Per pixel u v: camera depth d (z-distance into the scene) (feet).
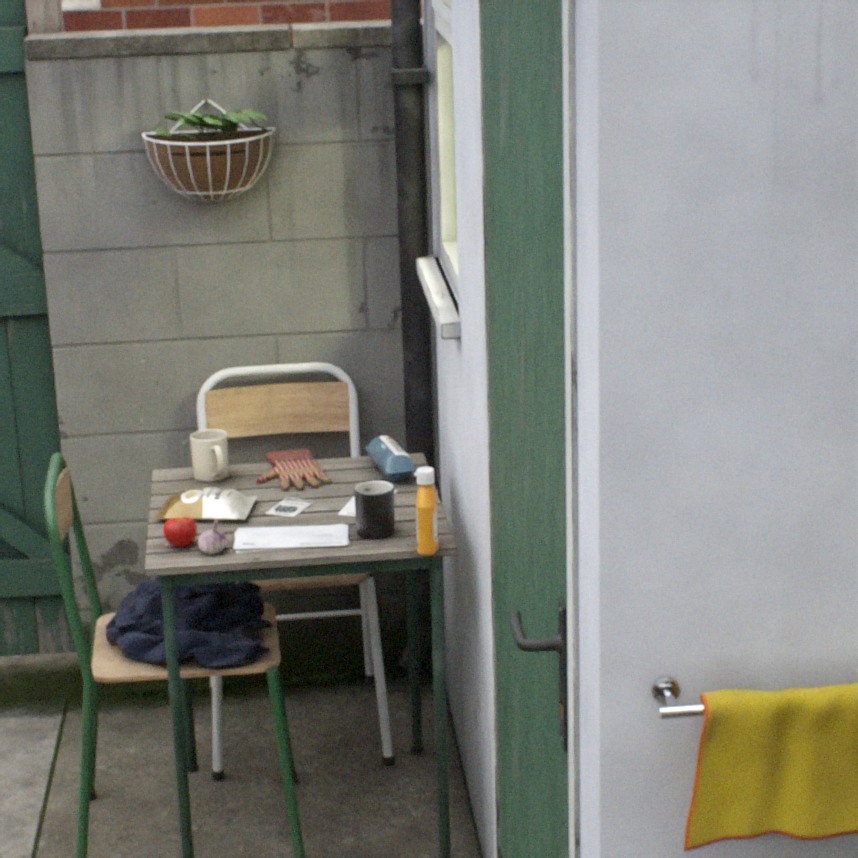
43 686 15.811
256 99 14.289
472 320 11.691
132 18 20.722
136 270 14.602
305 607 15.570
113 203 14.431
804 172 6.909
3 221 14.907
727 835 7.446
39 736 14.947
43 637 15.991
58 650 16.039
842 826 7.467
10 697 15.627
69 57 14.059
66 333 14.704
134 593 13.143
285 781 12.693
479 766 12.881
